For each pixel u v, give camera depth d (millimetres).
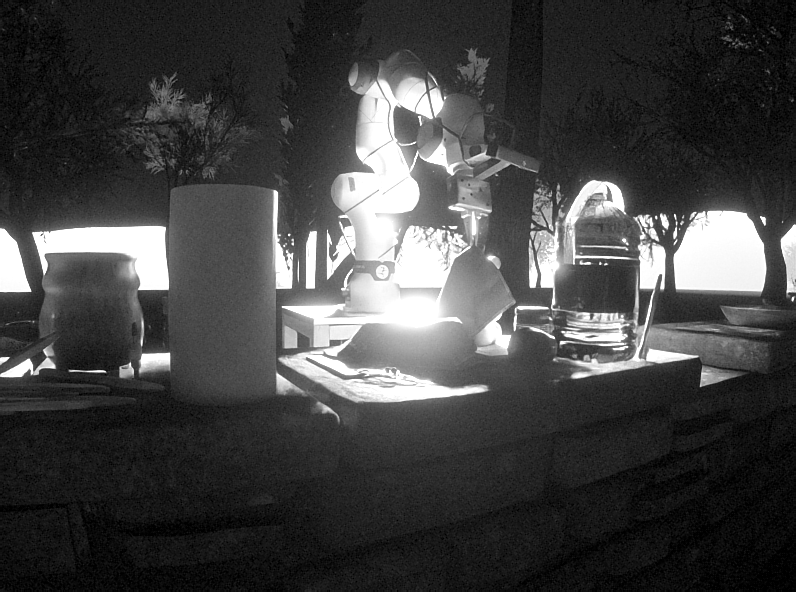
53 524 430
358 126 1482
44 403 440
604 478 829
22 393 479
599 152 9722
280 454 515
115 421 457
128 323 636
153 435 455
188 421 477
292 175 14329
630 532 861
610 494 804
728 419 1008
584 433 761
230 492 512
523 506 731
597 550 816
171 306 549
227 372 537
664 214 15641
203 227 524
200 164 26058
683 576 959
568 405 700
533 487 699
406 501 598
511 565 683
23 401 440
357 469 587
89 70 4671
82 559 451
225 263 530
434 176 8076
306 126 14835
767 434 1174
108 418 465
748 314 1386
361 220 1450
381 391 632
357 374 715
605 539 848
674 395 833
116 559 482
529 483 694
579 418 715
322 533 565
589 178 10173
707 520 998
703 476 968
